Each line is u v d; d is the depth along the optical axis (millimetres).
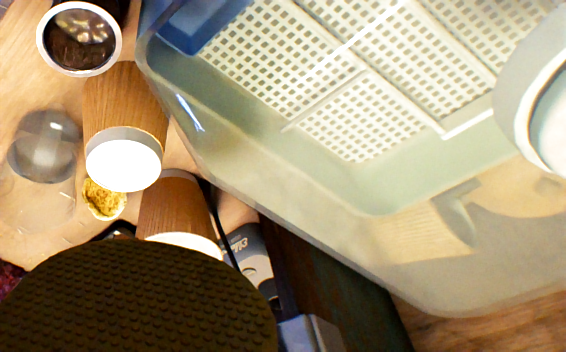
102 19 453
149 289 169
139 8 445
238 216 628
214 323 152
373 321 522
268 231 531
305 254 526
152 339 146
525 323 470
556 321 451
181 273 177
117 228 657
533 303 472
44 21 398
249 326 149
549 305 462
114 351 142
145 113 436
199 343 143
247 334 146
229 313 156
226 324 150
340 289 523
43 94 526
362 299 540
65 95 524
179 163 575
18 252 740
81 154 582
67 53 449
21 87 523
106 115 437
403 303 575
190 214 512
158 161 422
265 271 620
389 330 531
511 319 481
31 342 148
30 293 172
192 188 555
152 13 355
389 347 507
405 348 527
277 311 721
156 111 448
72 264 188
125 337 147
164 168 583
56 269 185
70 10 450
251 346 141
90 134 439
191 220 503
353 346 465
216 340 144
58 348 145
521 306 479
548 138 212
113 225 669
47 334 151
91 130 439
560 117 204
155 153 416
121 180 447
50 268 186
